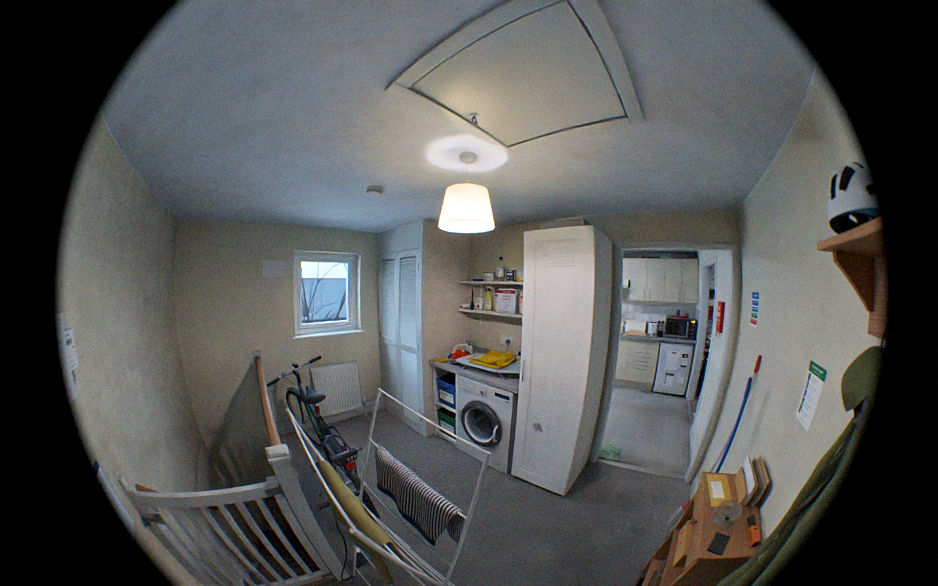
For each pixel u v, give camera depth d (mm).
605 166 1076
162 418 629
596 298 1484
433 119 796
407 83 572
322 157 986
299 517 635
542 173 1264
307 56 375
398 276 2673
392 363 2838
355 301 2900
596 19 284
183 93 226
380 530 466
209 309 1541
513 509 1456
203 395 1410
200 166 676
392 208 1968
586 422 1618
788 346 459
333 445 1216
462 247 2794
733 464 671
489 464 2000
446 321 2662
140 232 544
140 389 455
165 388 805
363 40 379
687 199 1244
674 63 330
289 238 2161
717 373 1530
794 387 350
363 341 2881
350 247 2706
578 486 1627
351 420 2643
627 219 1764
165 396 772
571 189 1458
